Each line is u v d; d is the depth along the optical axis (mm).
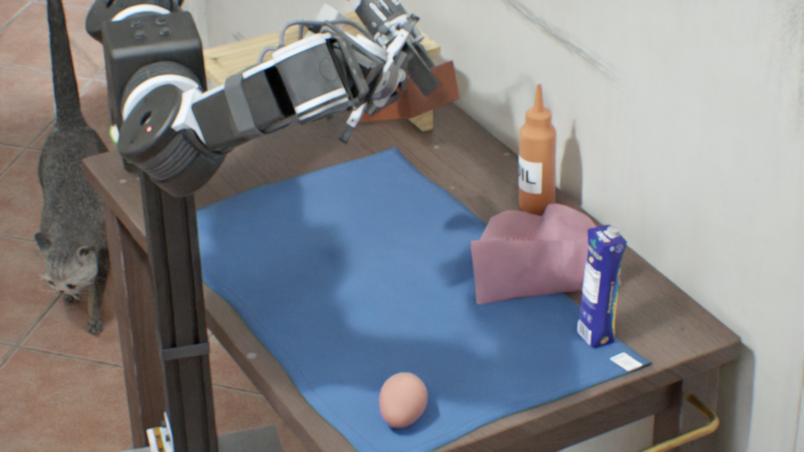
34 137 4555
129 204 2846
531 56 2867
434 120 3037
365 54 2175
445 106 3074
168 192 2183
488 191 2853
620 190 2747
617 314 2579
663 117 2592
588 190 2829
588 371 2472
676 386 2557
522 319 2572
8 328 3899
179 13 2301
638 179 2695
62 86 3961
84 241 3695
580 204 2862
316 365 2498
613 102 2696
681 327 2551
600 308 2481
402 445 2354
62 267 3650
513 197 2837
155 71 2219
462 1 3013
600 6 2654
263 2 3755
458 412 2406
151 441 2590
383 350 2523
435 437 2367
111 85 2274
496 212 2803
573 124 2813
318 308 2606
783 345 2491
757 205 2454
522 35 2873
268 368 2496
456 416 2400
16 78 4809
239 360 2545
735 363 2606
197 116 2103
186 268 2431
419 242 2738
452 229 2762
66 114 3980
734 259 2536
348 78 2087
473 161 2927
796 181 2365
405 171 2904
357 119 2347
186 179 2148
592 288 2472
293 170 2918
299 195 2855
